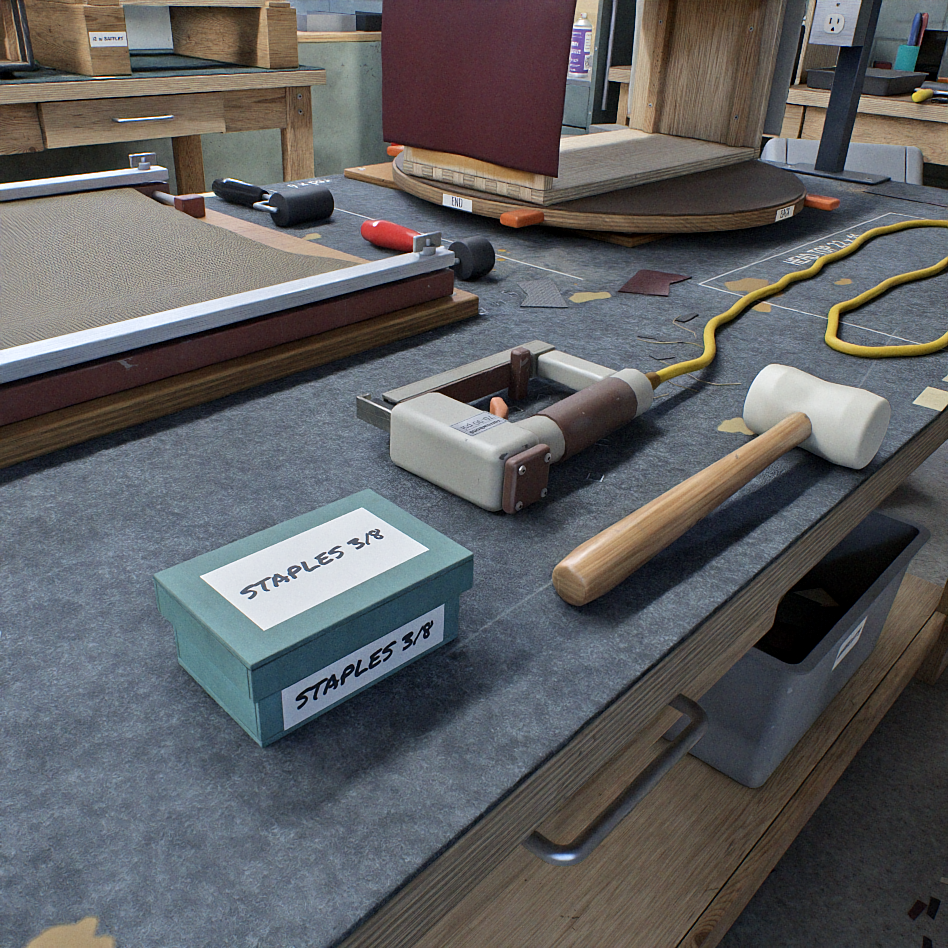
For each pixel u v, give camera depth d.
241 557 0.413
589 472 0.604
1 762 0.367
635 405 0.646
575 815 0.528
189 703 0.400
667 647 0.448
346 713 0.399
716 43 1.430
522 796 0.375
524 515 0.552
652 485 0.592
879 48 3.080
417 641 0.425
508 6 1.021
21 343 0.633
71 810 0.348
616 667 0.434
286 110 2.535
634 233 1.136
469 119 1.115
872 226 1.281
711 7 1.417
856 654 1.435
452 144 1.150
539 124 1.040
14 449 0.575
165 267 0.838
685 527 0.513
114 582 0.475
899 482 0.690
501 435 0.547
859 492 0.611
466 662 0.432
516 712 0.404
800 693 1.217
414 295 0.819
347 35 3.628
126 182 1.084
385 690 0.413
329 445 0.622
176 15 2.645
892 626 1.621
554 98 1.016
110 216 0.957
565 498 0.573
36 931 0.304
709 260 1.085
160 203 1.052
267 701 0.370
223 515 0.538
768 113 1.436
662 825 1.216
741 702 1.222
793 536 0.544
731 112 1.450
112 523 0.525
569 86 3.130
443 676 0.423
